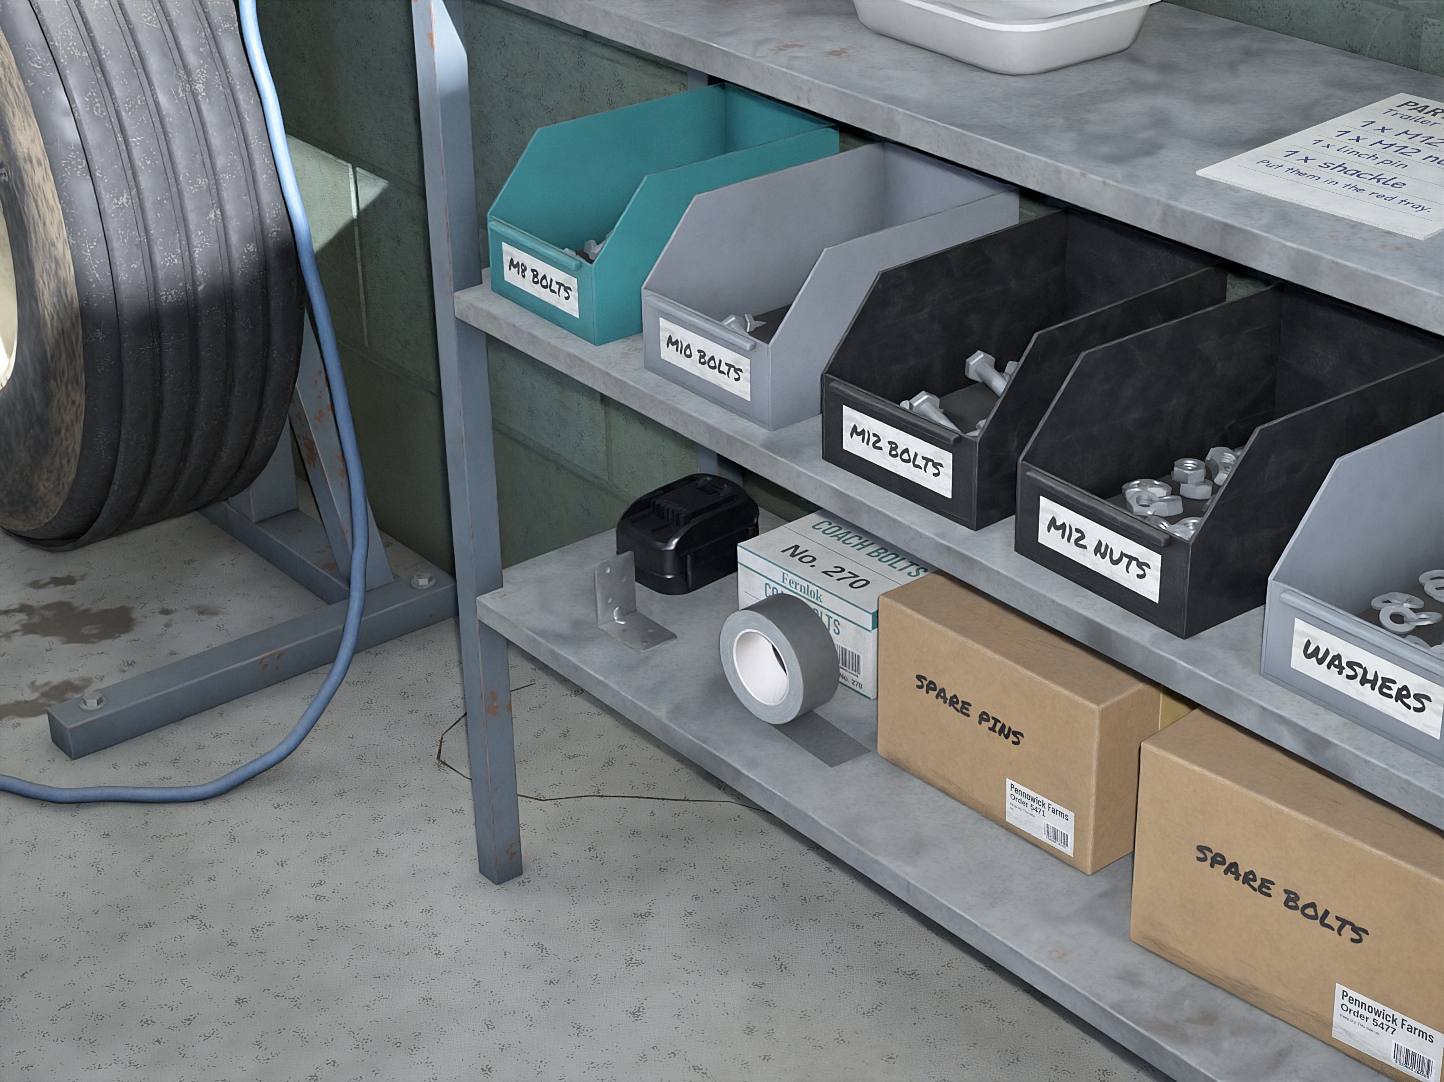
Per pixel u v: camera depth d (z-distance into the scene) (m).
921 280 1.791
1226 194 1.434
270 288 2.413
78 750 2.556
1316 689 1.485
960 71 1.647
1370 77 1.617
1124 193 1.452
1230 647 1.549
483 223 2.604
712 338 1.855
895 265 1.853
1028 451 1.633
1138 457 1.702
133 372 2.357
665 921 2.295
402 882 2.358
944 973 2.219
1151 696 1.797
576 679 2.118
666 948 2.260
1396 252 1.351
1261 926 1.659
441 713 2.621
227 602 2.841
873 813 1.903
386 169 2.722
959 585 1.920
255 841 2.423
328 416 2.769
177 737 2.591
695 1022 2.167
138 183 2.299
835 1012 2.175
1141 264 1.827
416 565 2.908
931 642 1.878
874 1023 2.161
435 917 2.308
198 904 2.334
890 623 1.909
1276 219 1.398
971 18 1.612
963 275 1.818
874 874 1.860
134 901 2.341
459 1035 2.159
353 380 2.930
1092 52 1.650
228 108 2.342
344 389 2.452
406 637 2.762
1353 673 1.457
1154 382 1.684
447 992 2.211
